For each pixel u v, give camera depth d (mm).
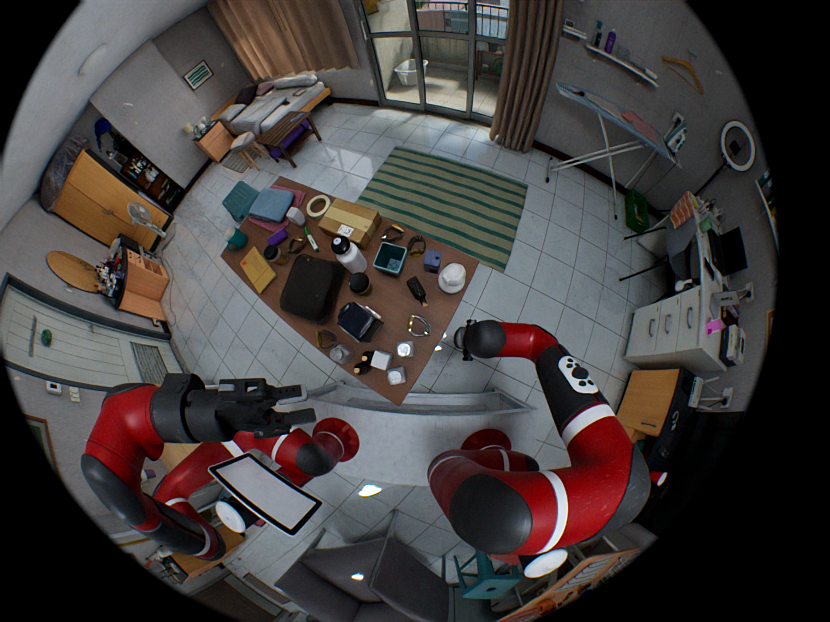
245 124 2288
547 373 307
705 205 385
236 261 939
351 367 666
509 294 1327
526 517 76
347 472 646
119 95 1055
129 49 708
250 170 2451
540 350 377
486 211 1589
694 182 602
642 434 457
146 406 136
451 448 631
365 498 935
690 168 582
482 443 579
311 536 778
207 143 2441
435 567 530
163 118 1851
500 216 1549
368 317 574
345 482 1006
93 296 953
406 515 834
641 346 761
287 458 404
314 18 1425
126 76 989
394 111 2325
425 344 654
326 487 998
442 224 1617
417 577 334
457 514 130
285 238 890
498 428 625
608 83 787
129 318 1299
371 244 828
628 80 637
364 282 662
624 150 926
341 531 803
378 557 434
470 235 1540
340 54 1798
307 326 749
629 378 830
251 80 2923
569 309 1184
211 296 1800
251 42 1842
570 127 1333
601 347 1013
